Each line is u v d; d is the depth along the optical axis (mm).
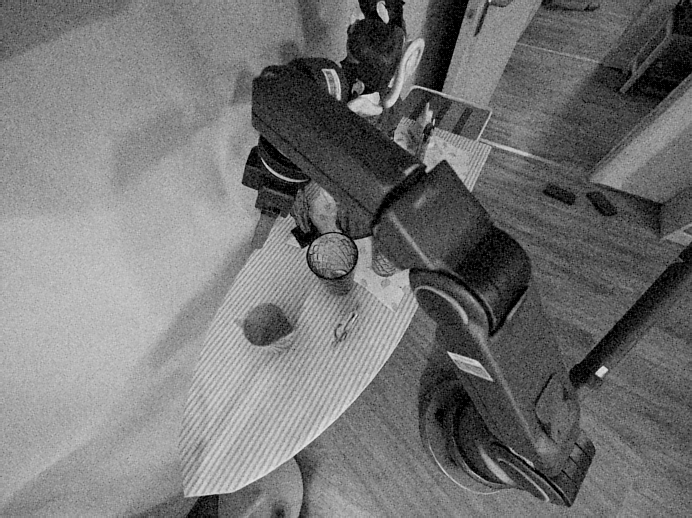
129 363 466
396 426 448
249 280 535
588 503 401
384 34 286
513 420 188
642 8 2239
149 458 648
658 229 1655
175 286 481
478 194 1795
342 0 538
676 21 2018
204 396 435
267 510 998
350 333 483
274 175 278
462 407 374
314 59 211
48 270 305
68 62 249
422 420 429
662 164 1593
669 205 1673
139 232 379
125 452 561
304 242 556
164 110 338
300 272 543
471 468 341
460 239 156
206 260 521
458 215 159
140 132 325
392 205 146
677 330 1354
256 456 396
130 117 309
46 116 251
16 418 344
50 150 263
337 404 429
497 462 294
